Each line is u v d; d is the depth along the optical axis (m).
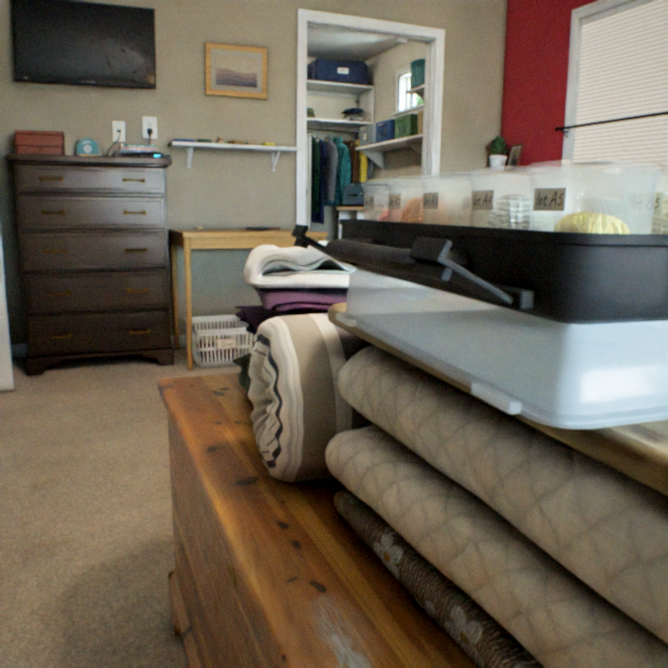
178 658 1.187
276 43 3.760
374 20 3.944
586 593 0.342
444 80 4.226
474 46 4.261
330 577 0.558
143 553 1.557
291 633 0.481
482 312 0.659
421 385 0.500
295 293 0.945
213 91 3.661
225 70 3.669
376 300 0.959
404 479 0.507
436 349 0.477
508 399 0.377
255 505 0.694
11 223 3.408
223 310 3.959
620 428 0.305
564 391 0.369
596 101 3.625
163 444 2.291
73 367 3.365
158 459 2.152
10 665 1.147
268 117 3.830
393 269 0.376
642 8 3.262
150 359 3.576
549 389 0.372
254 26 3.692
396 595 0.532
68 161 3.032
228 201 3.839
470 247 0.370
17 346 3.533
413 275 0.453
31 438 2.316
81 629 1.261
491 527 0.419
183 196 3.732
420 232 0.433
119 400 2.804
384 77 6.092
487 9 4.244
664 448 0.279
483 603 0.425
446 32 4.163
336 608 0.513
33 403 2.732
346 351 0.708
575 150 3.810
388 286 0.970
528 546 0.390
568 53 3.785
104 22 3.266
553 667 0.355
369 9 3.934
